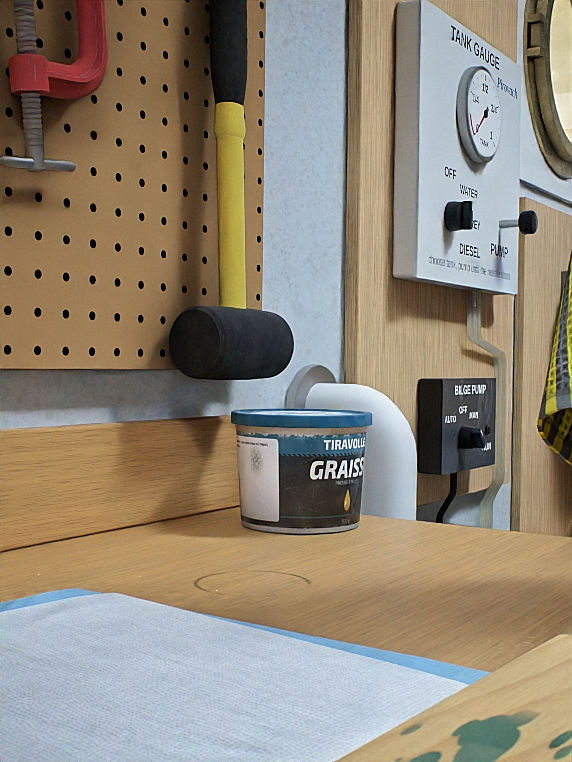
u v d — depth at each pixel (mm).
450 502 1216
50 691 369
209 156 814
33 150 633
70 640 435
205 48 806
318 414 766
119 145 726
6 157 616
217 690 372
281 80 939
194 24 794
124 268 733
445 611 513
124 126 730
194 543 695
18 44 629
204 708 353
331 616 500
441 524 790
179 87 780
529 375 1468
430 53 1089
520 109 1318
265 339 783
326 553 664
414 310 1143
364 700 364
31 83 623
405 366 1127
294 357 968
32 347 661
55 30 672
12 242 645
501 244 1273
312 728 336
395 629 477
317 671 397
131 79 735
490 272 1245
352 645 441
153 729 332
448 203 1128
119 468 743
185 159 788
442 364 1210
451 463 1159
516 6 1386
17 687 373
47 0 665
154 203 759
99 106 708
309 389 970
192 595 541
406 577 593
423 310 1163
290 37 950
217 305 827
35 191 660
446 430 1146
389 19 1077
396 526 778
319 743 323
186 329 758
